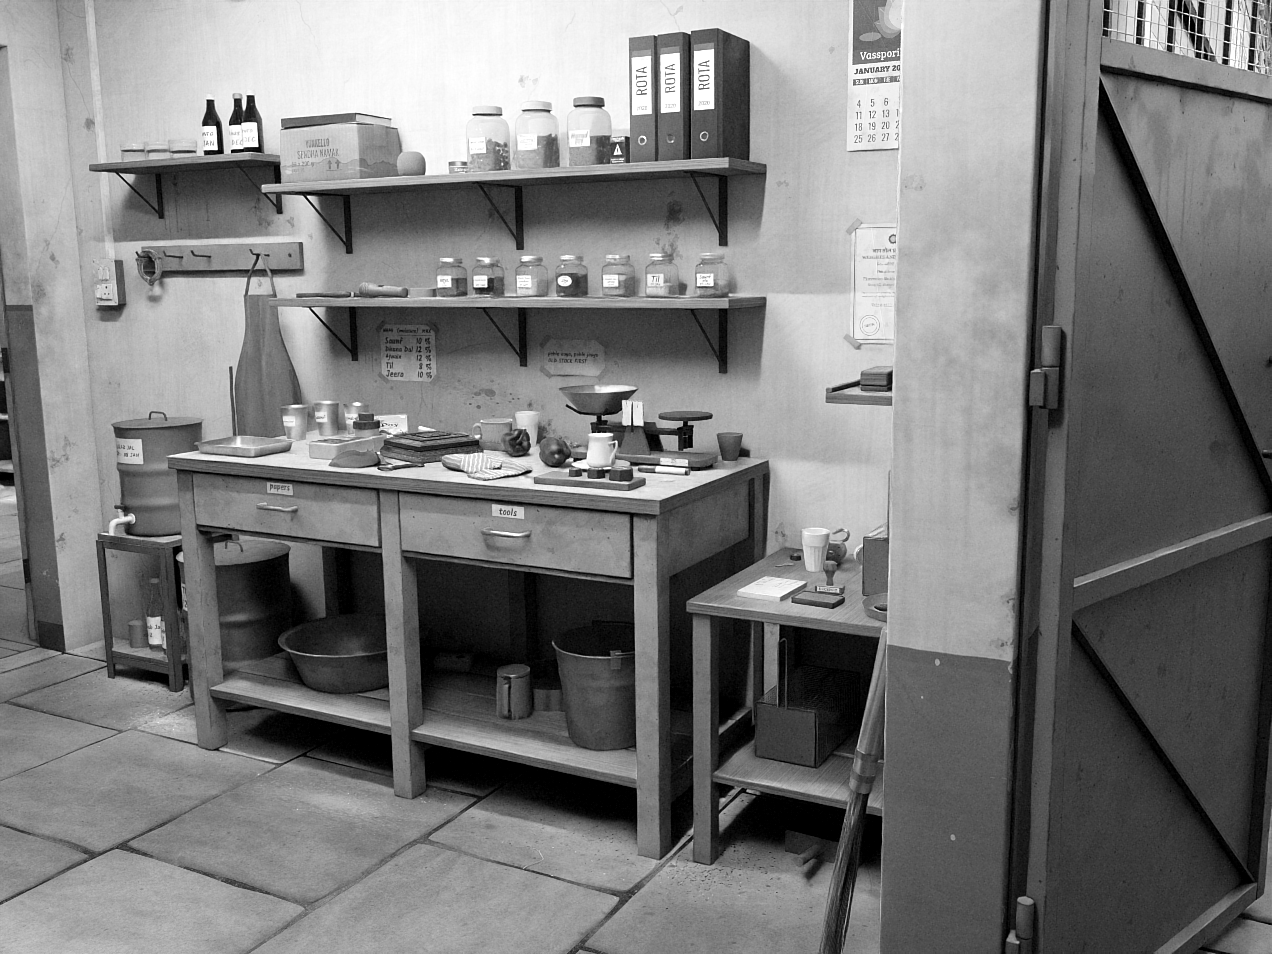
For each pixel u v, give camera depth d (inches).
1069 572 71.91
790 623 100.84
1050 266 74.13
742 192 122.03
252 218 153.87
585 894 104.24
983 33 67.88
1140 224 74.56
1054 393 69.40
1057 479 70.74
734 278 123.88
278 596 150.06
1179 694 86.57
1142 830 85.16
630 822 117.63
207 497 130.27
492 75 133.77
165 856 112.01
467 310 140.30
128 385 169.73
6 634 181.85
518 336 137.49
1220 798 93.90
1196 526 85.11
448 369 142.90
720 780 107.33
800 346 121.62
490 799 123.16
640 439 120.25
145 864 110.45
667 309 128.02
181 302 162.20
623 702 115.20
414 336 144.36
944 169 70.04
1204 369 82.97
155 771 131.17
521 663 140.89
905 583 75.03
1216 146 80.16
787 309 121.68
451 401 143.41
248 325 153.48
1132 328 75.46
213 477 129.36
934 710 75.43
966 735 74.70
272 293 154.20
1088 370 72.45
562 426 136.55
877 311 117.22
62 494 170.79
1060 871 77.70
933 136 70.05
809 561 114.48
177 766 132.43
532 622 140.86
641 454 120.47
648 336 129.59
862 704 124.46
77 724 145.13
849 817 82.62
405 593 119.90
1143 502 79.27
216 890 105.64
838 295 118.95
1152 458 79.38
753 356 124.20
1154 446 79.36
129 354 168.65
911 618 75.20
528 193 133.93
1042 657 72.90
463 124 136.58
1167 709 85.53
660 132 116.49
